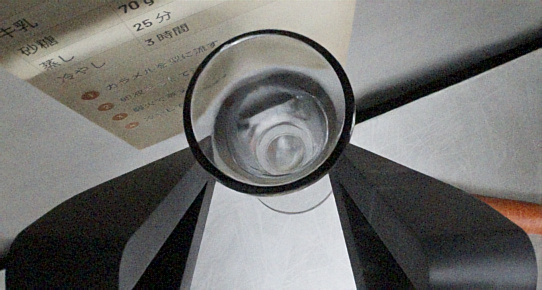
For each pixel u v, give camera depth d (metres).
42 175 0.236
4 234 0.305
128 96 0.192
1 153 0.194
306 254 0.329
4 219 0.276
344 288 0.322
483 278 0.072
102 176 0.275
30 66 0.145
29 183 0.239
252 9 0.167
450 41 0.295
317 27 0.201
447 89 0.351
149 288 0.107
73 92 0.171
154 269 0.111
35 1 0.119
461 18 0.262
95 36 0.145
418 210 0.085
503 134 0.340
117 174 0.283
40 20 0.127
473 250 0.072
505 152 0.337
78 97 0.176
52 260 0.070
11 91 0.155
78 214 0.082
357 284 0.116
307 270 0.326
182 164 0.113
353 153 0.123
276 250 0.331
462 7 0.247
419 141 0.343
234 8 0.162
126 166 0.275
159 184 0.099
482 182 0.333
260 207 0.339
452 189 0.095
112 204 0.087
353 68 0.271
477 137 0.341
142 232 0.080
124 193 0.093
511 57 0.415
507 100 0.346
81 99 0.178
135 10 0.141
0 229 0.291
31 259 0.070
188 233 0.118
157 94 0.201
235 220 0.338
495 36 0.324
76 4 0.127
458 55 0.333
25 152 0.203
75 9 0.129
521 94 0.346
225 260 0.332
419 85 0.370
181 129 0.252
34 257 0.071
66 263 0.070
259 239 0.334
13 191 0.240
